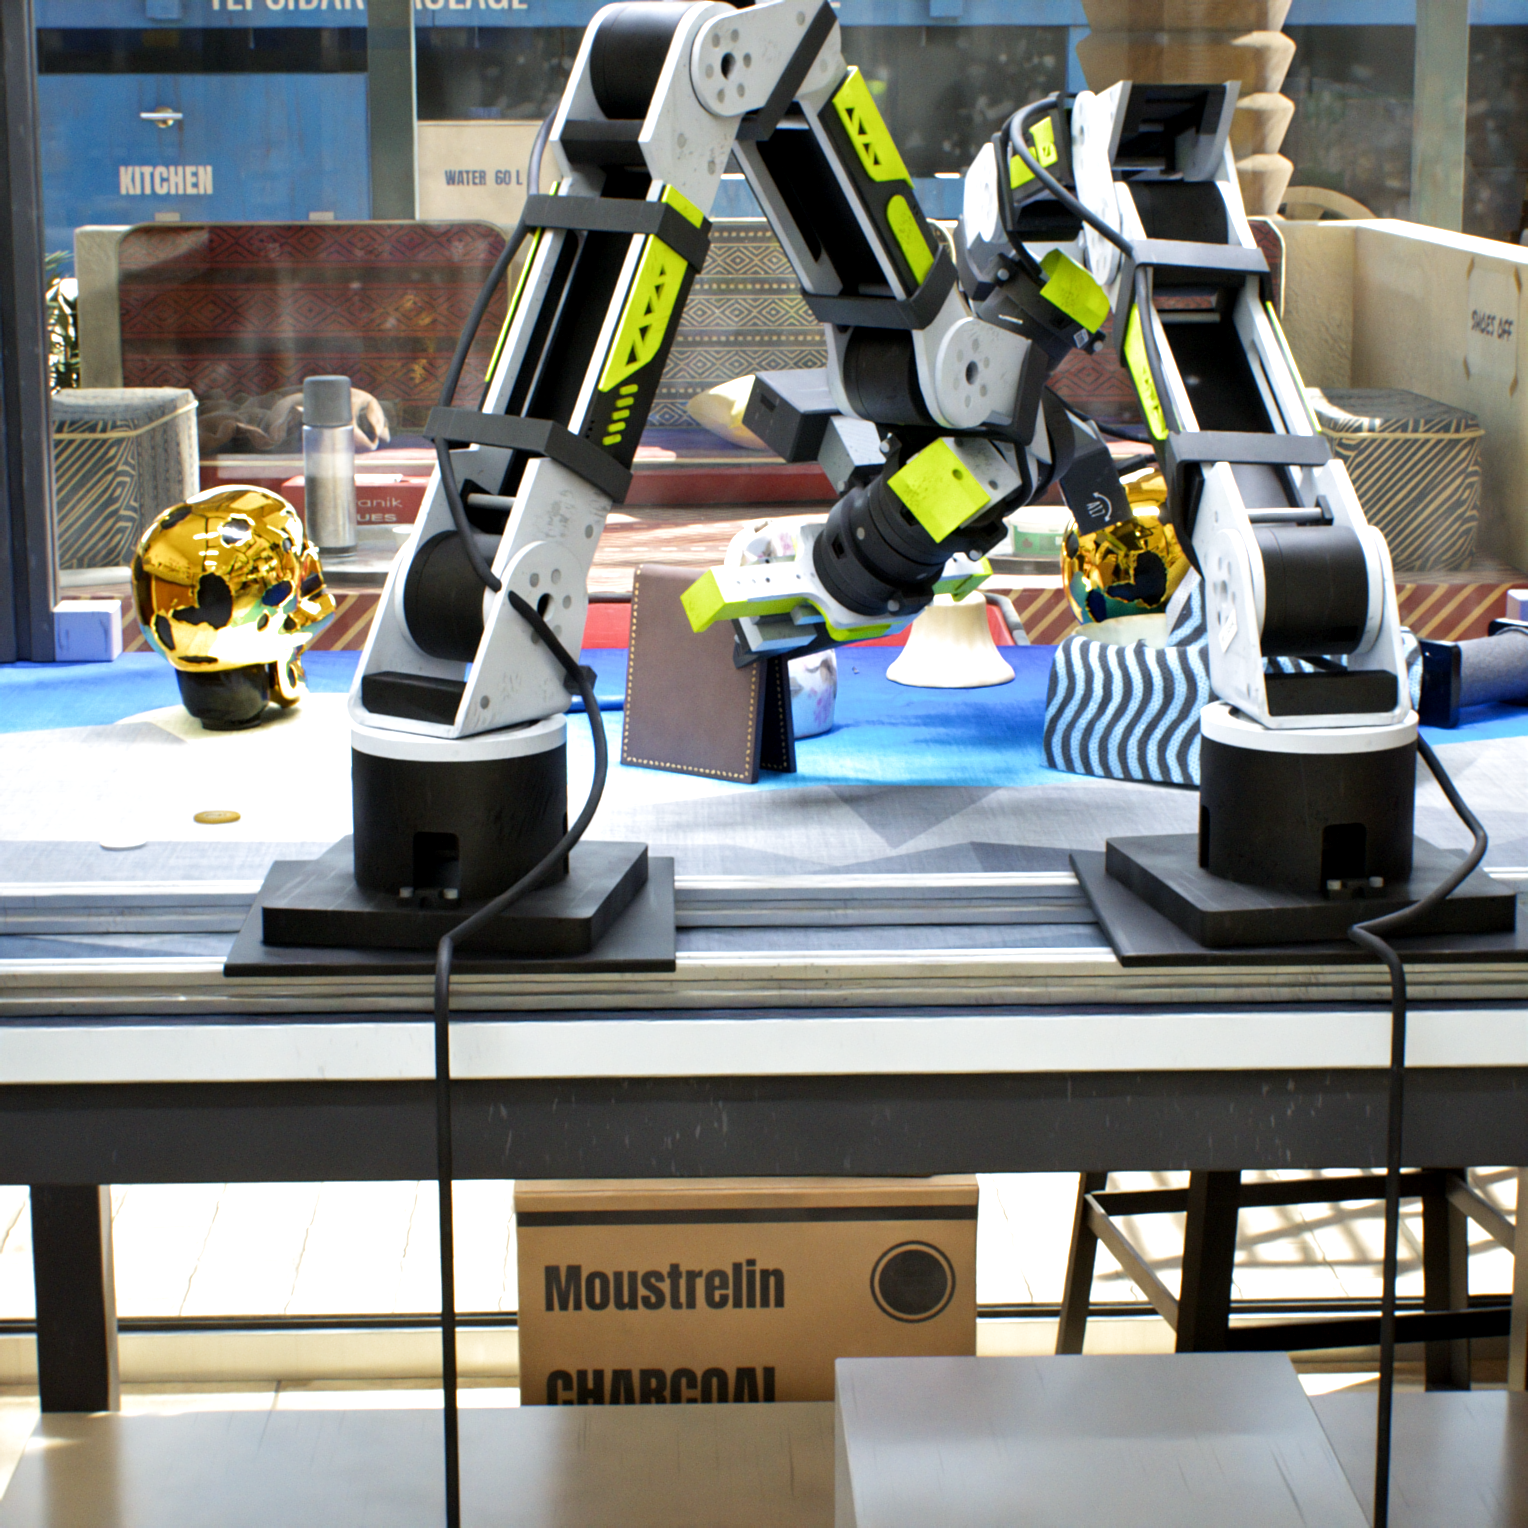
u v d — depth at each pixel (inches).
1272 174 266.27
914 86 358.57
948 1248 103.46
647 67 59.50
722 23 59.54
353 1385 118.41
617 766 75.66
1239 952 55.75
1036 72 358.78
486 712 56.78
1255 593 57.80
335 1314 119.48
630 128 59.06
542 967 55.38
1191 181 66.00
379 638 58.15
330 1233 133.78
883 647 90.86
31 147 86.34
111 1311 92.78
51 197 330.52
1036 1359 77.29
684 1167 56.67
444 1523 85.15
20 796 72.73
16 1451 112.81
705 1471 88.26
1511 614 90.76
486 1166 56.56
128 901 61.06
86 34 354.14
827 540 69.92
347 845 60.90
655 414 234.36
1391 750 57.38
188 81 328.81
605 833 69.11
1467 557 193.60
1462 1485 87.23
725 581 69.17
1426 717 79.94
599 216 59.45
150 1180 56.42
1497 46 360.11
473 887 56.97
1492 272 200.02
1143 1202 112.50
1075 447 77.18
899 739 78.58
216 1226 134.61
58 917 61.12
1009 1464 71.52
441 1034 53.26
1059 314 75.47
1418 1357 120.32
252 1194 138.40
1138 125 65.59
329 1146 56.40
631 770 75.23
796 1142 56.65
